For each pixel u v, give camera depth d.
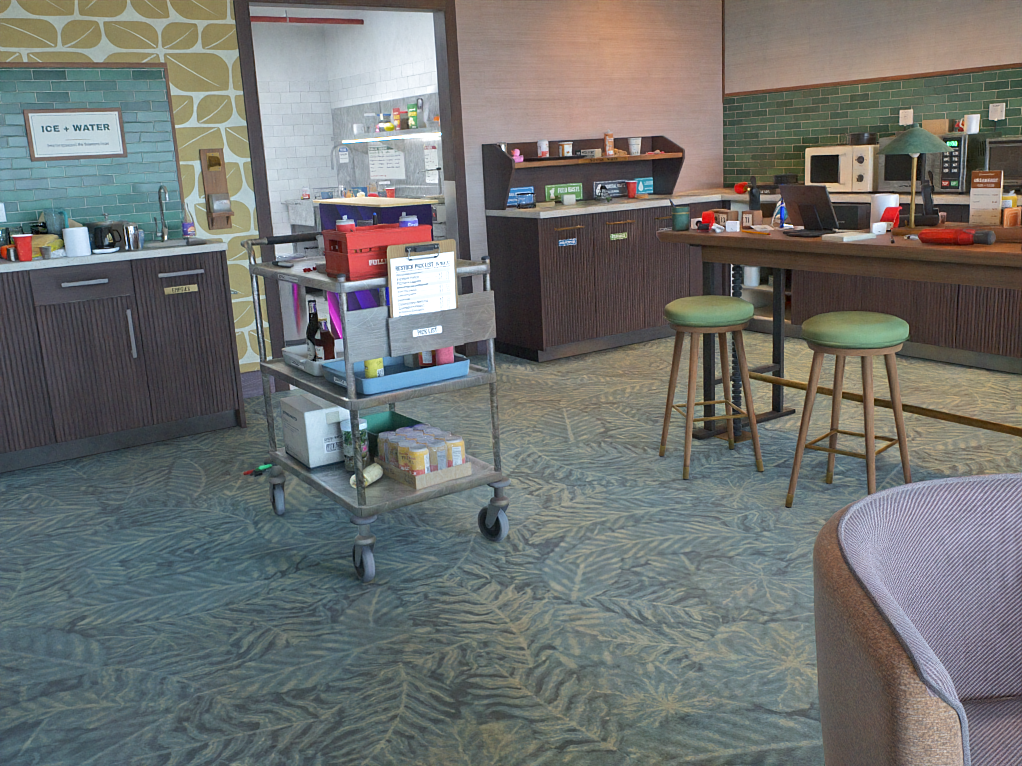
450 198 6.001
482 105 5.962
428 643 2.587
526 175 6.197
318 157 9.380
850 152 5.670
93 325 4.326
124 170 4.866
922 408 3.618
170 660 2.570
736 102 6.963
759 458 3.762
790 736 2.105
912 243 3.196
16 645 2.696
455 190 5.937
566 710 2.247
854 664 1.128
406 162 8.285
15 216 4.627
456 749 2.122
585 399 4.989
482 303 3.003
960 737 1.013
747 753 2.055
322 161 9.409
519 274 5.892
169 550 3.308
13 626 2.811
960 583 1.438
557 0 6.145
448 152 5.932
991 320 5.029
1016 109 5.324
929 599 1.429
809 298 5.981
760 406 4.689
